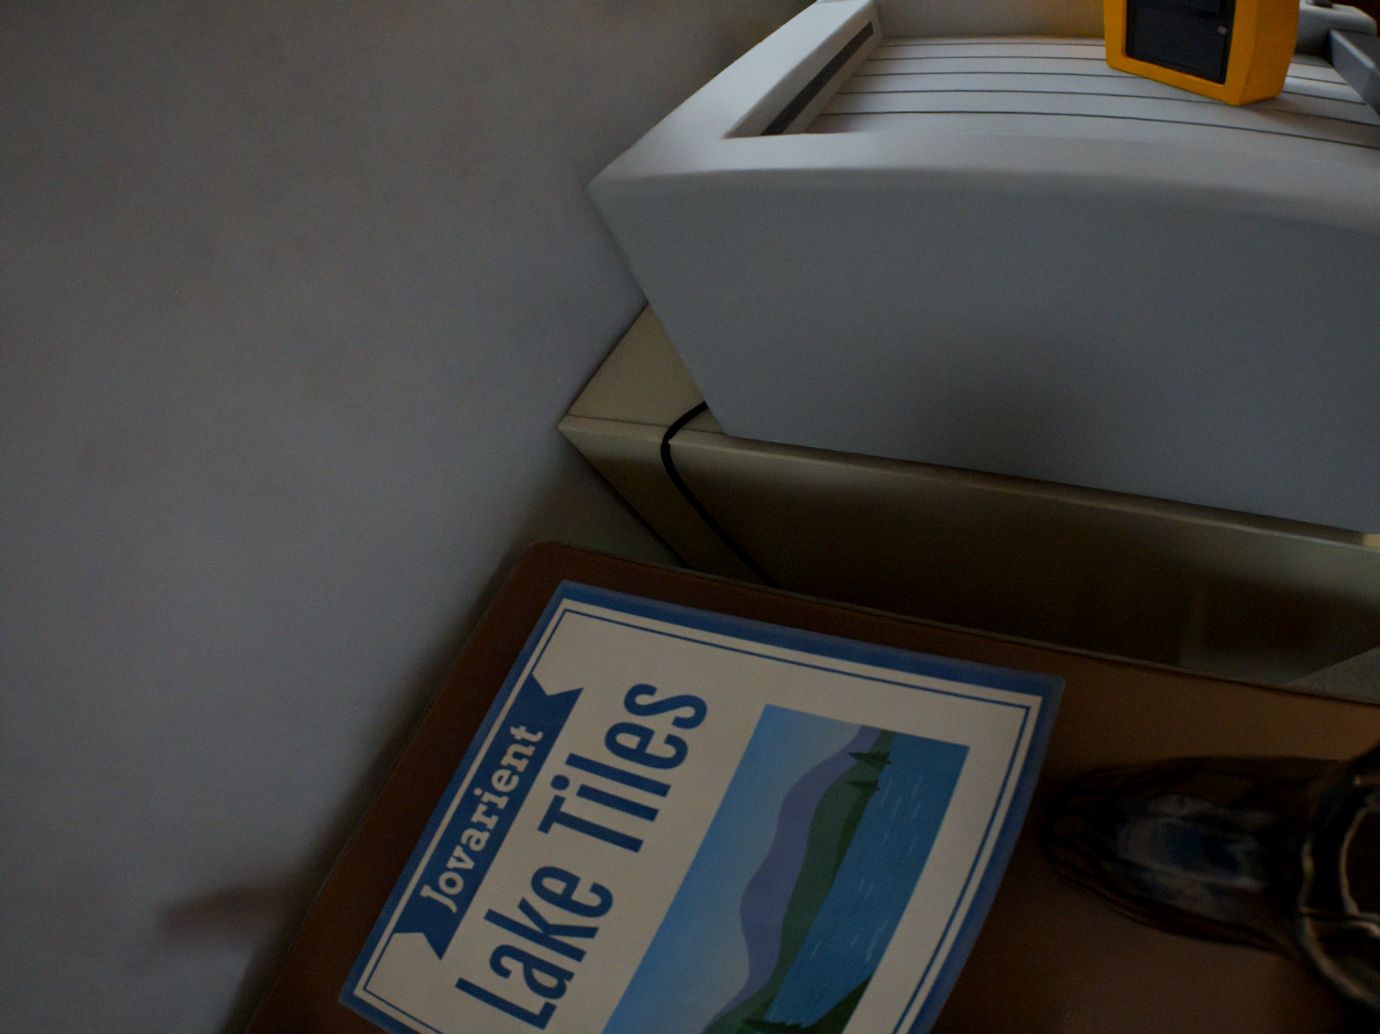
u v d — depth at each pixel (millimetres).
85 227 188
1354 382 179
